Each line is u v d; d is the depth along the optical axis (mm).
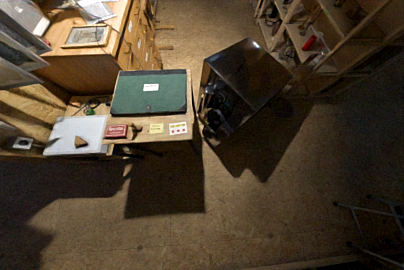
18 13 602
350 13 930
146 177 1245
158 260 1018
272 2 2188
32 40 564
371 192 1238
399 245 1079
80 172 1245
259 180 1260
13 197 1148
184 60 1819
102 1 847
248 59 803
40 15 691
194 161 1312
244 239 1082
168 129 633
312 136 1443
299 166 1318
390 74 1829
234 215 1146
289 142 1411
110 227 1090
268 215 1151
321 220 1144
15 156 693
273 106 1335
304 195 1218
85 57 688
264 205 1180
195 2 2360
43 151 794
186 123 647
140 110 641
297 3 1242
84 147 781
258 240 1081
